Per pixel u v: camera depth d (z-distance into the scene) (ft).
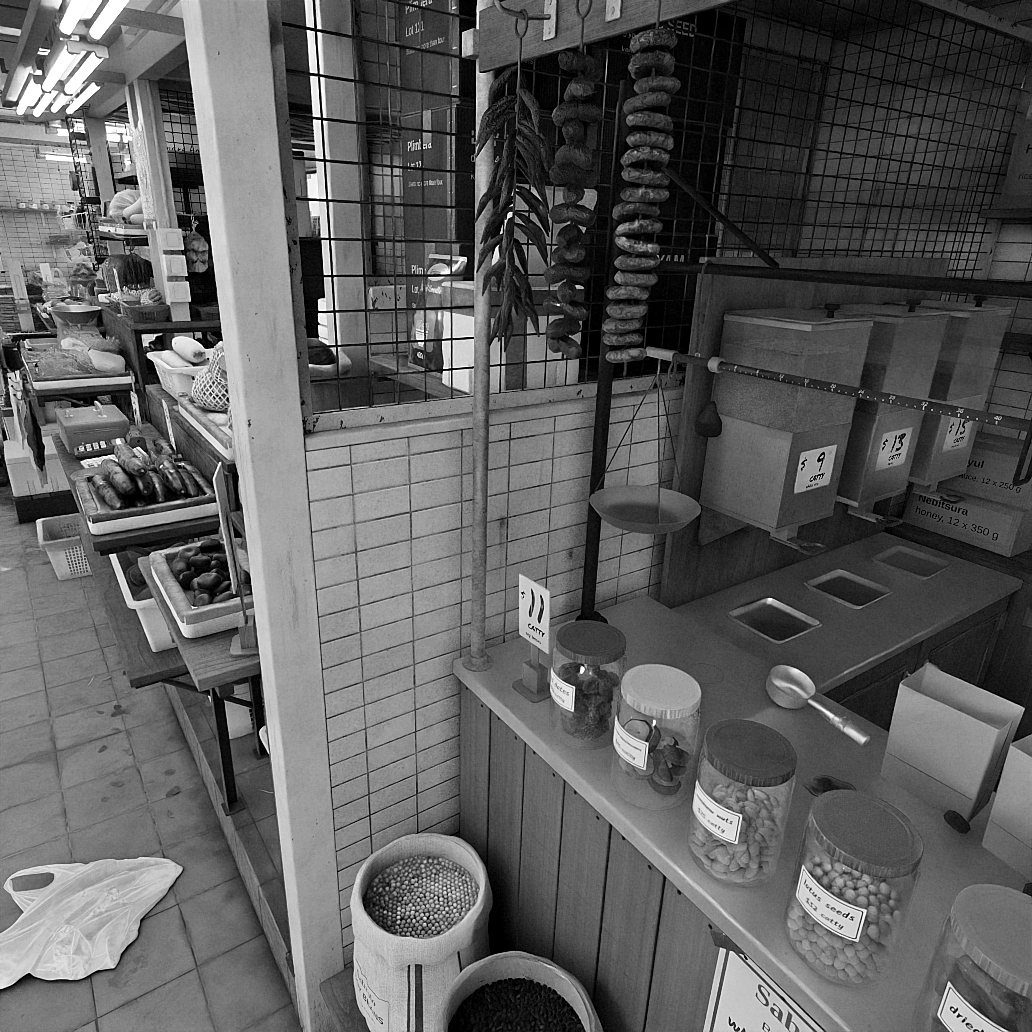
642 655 4.557
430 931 4.058
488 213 3.456
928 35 5.397
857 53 7.624
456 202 4.844
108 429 7.580
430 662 4.395
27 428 10.257
